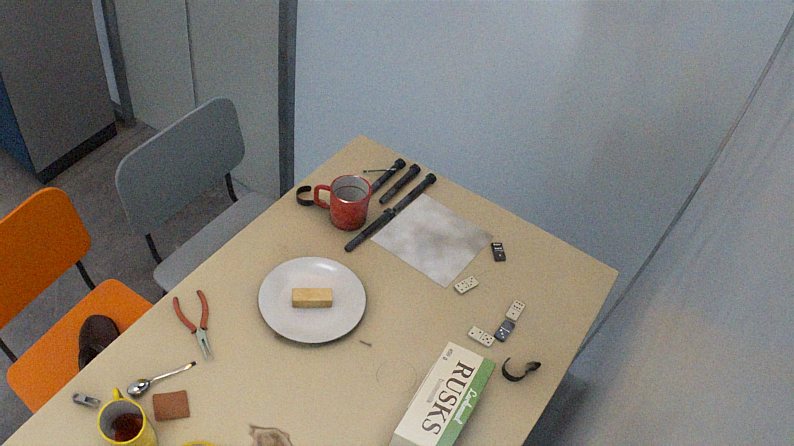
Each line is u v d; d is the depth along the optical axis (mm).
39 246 1188
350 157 1410
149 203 1355
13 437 848
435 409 874
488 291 1195
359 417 984
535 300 1192
